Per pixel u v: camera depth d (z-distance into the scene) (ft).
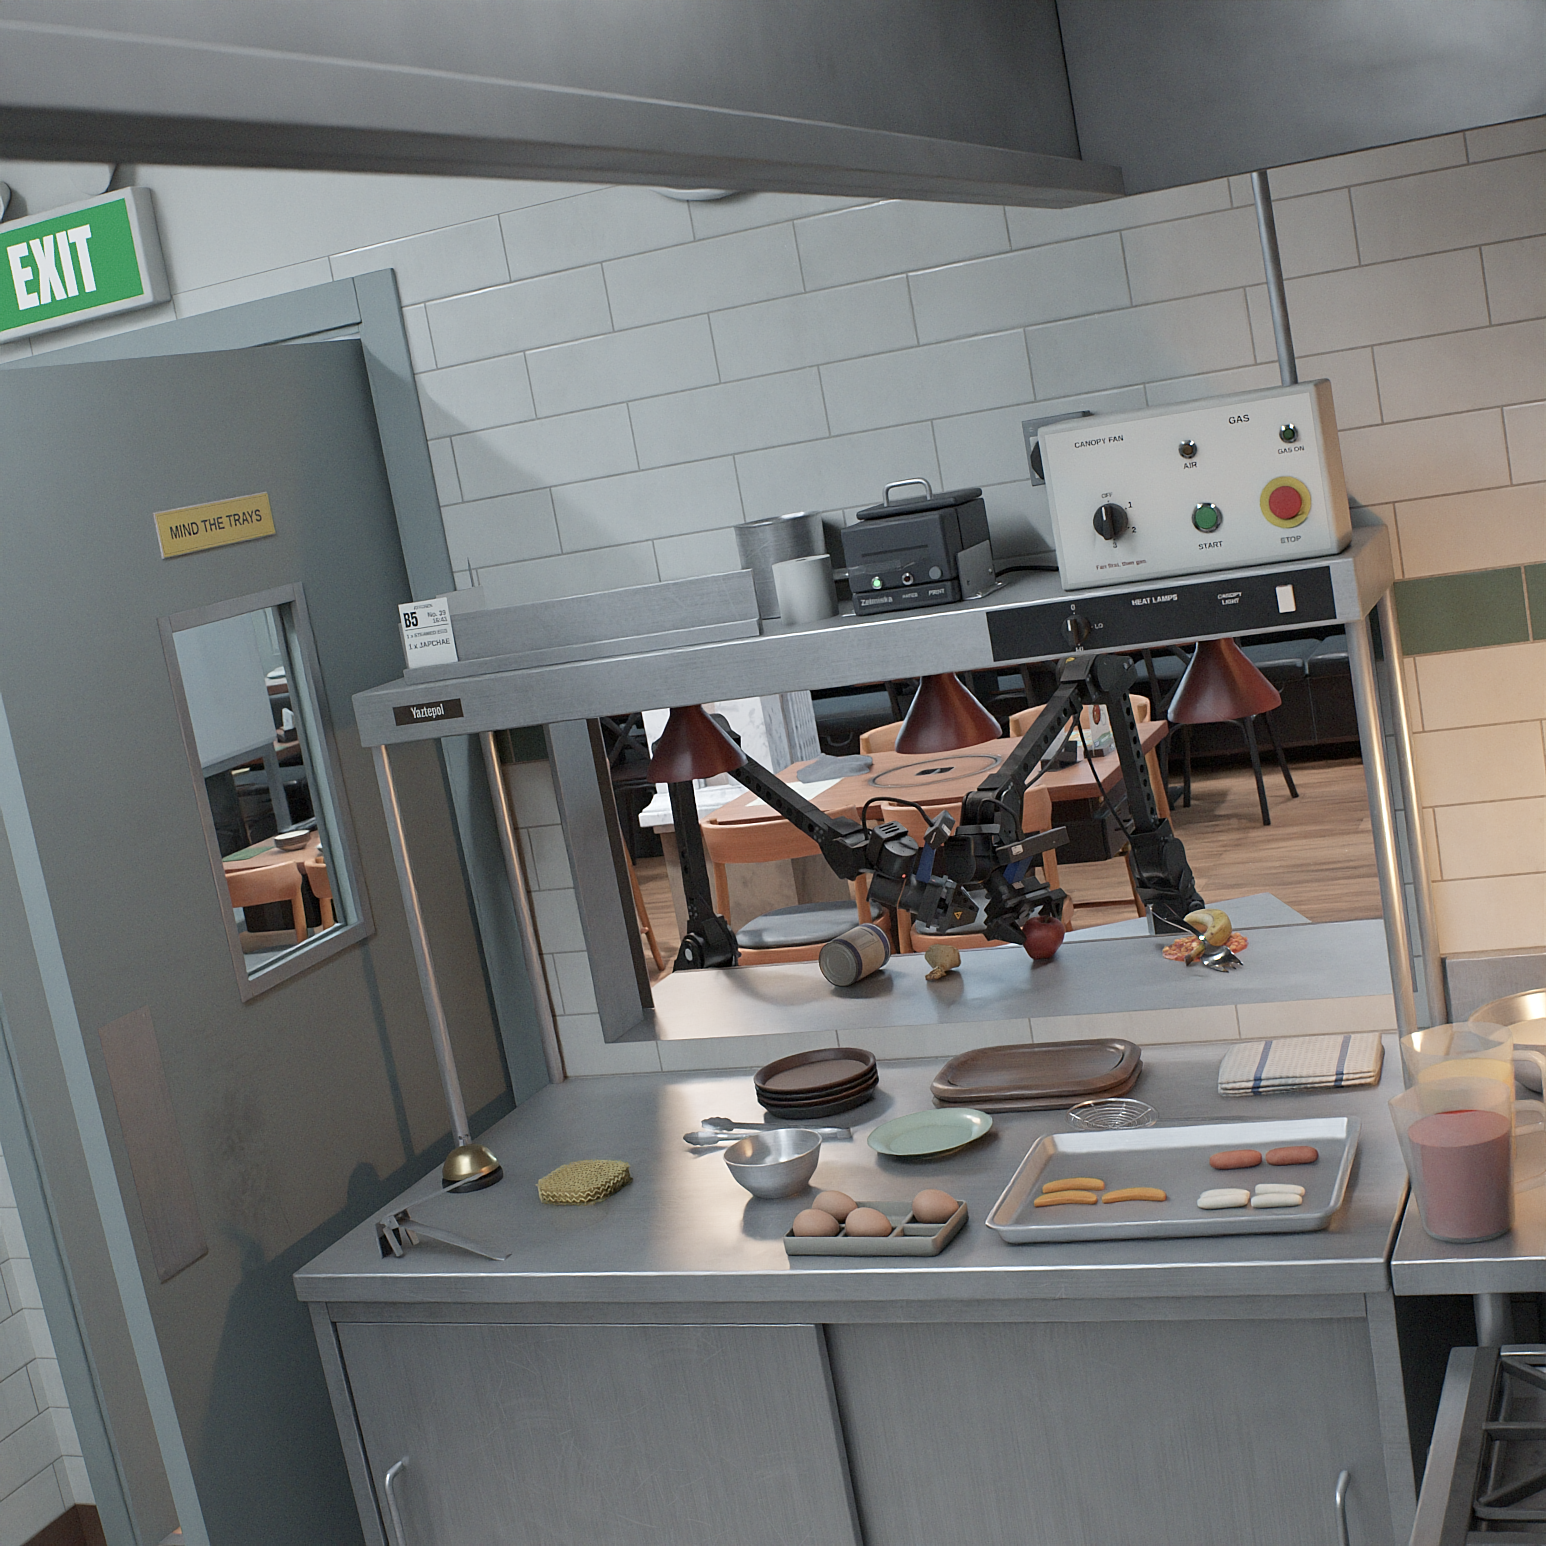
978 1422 8.381
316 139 3.019
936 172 5.394
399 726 10.024
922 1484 8.537
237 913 30.059
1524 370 8.926
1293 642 31.682
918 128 5.723
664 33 4.307
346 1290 9.157
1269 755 31.467
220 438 9.847
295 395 10.412
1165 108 7.148
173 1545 13.485
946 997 11.005
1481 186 8.826
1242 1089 9.278
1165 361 9.473
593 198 10.292
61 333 11.597
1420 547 9.246
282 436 10.287
